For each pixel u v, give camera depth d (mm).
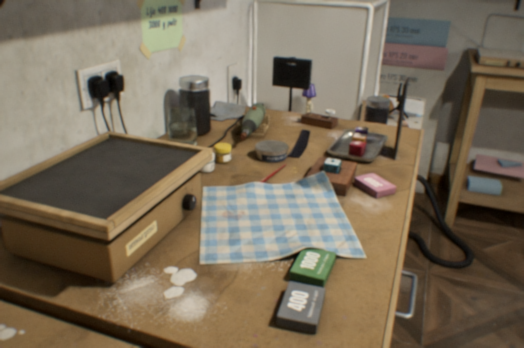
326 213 774
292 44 1464
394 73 2641
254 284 598
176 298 569
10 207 567
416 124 1633
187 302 562
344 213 776
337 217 763
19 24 686
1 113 683
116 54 907
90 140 766
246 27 1498
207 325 528
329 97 1490
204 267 629
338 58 1431
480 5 2457
